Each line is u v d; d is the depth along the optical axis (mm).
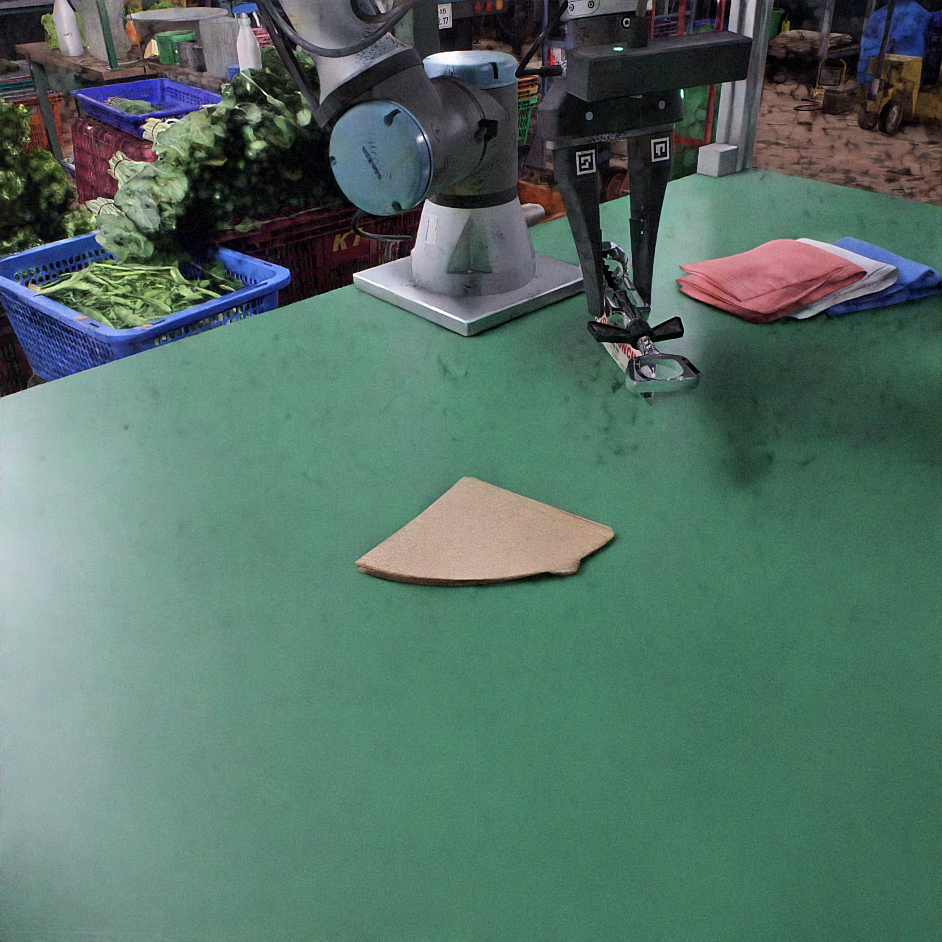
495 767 446
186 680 500
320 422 736
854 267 904
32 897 395
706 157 1292
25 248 2365
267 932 379
